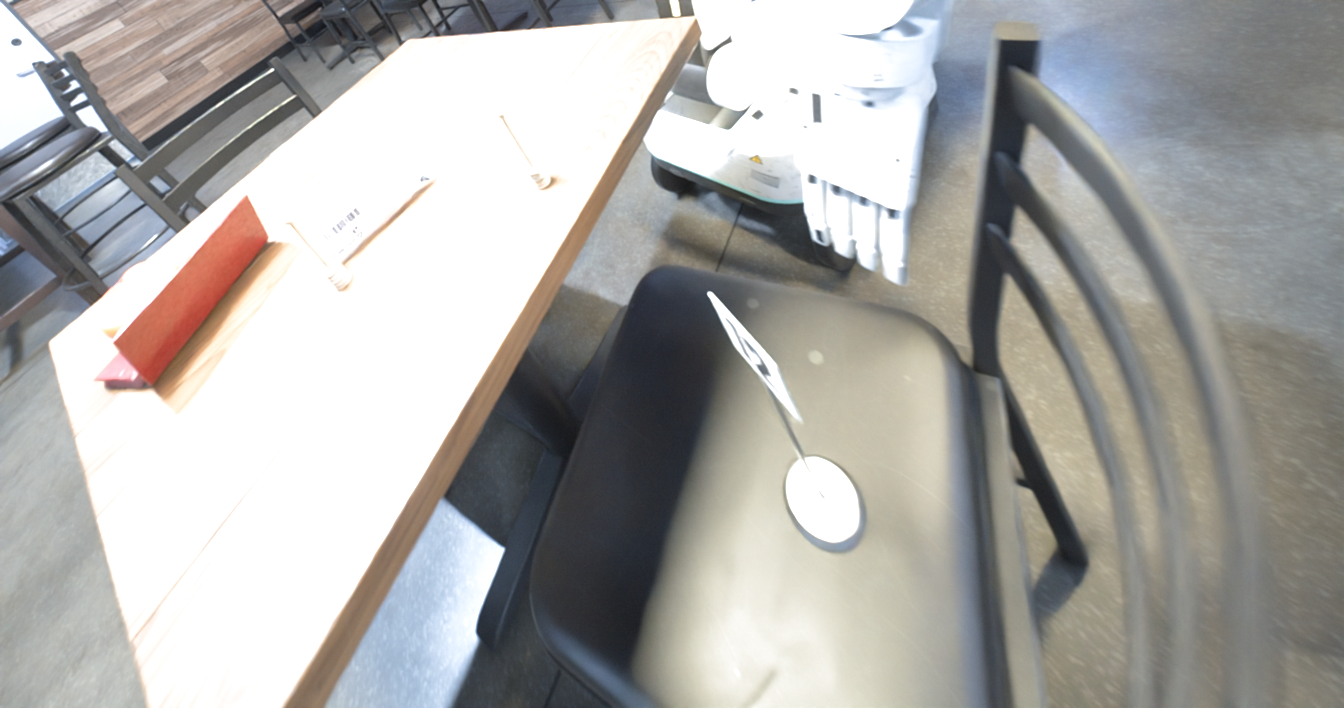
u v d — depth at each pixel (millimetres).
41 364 2159
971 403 518
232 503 417
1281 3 1180
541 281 478
